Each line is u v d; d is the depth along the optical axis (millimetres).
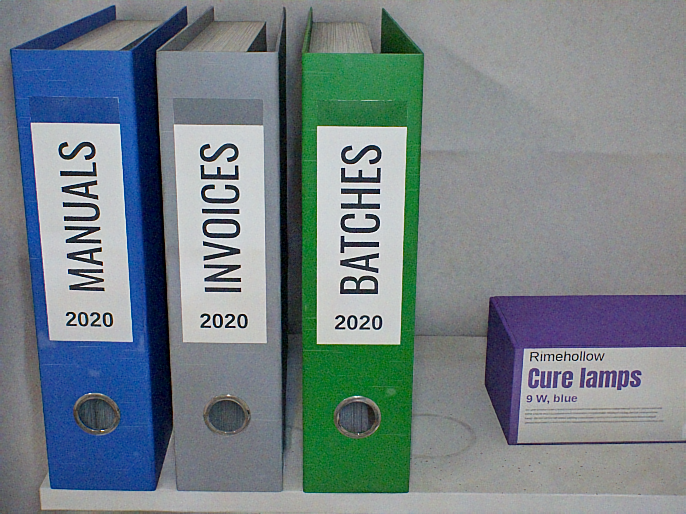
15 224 1010
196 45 776
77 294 715
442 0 940
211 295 714
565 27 947
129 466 757
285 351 887
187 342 726
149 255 732
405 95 670
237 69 665
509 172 991
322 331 722
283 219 812
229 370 733
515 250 1016
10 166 991
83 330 723
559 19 945
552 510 770
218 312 718
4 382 1064
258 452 754
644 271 1023
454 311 1037
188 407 742
